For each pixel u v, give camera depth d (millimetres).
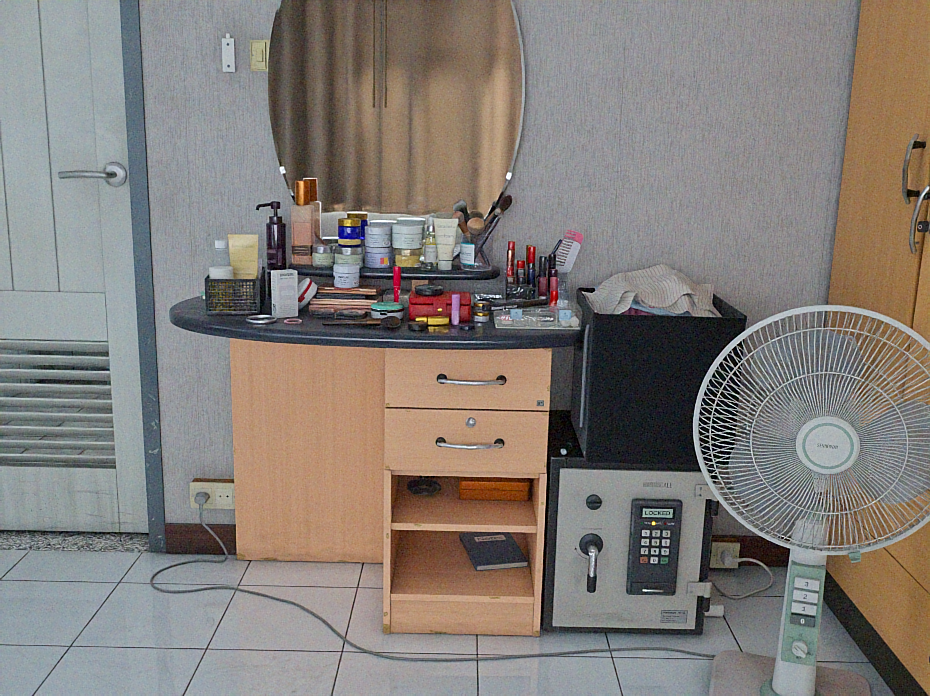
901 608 1946
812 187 2357
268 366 2405
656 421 2054
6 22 2349
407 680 2002
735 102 2310
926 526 1850
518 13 2261
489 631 2183
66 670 2006
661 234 2381
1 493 2622
